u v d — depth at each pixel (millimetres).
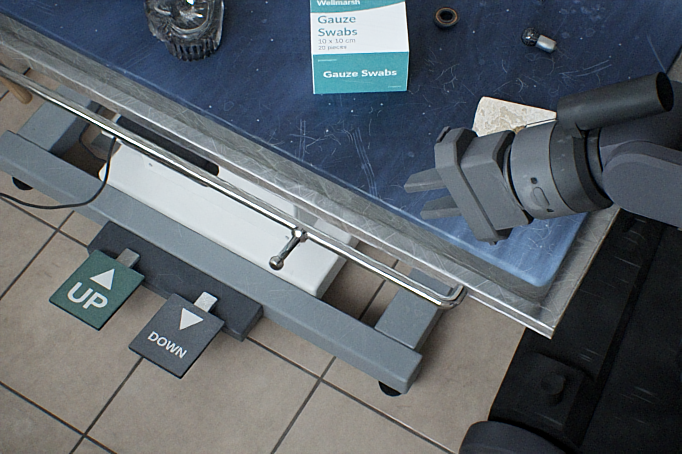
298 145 1334
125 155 2094
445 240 1289
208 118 1368
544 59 1402
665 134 941
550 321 1278
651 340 1848
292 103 1367
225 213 2028
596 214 1352
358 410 1965
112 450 1928
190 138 1410
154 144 1389
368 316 2059
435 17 1428
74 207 2098
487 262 1275
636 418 1778
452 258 1312
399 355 1899
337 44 1318
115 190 2071
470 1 1452
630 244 1893
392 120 1353
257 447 1930
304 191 1369
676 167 912
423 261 1296
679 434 1764
